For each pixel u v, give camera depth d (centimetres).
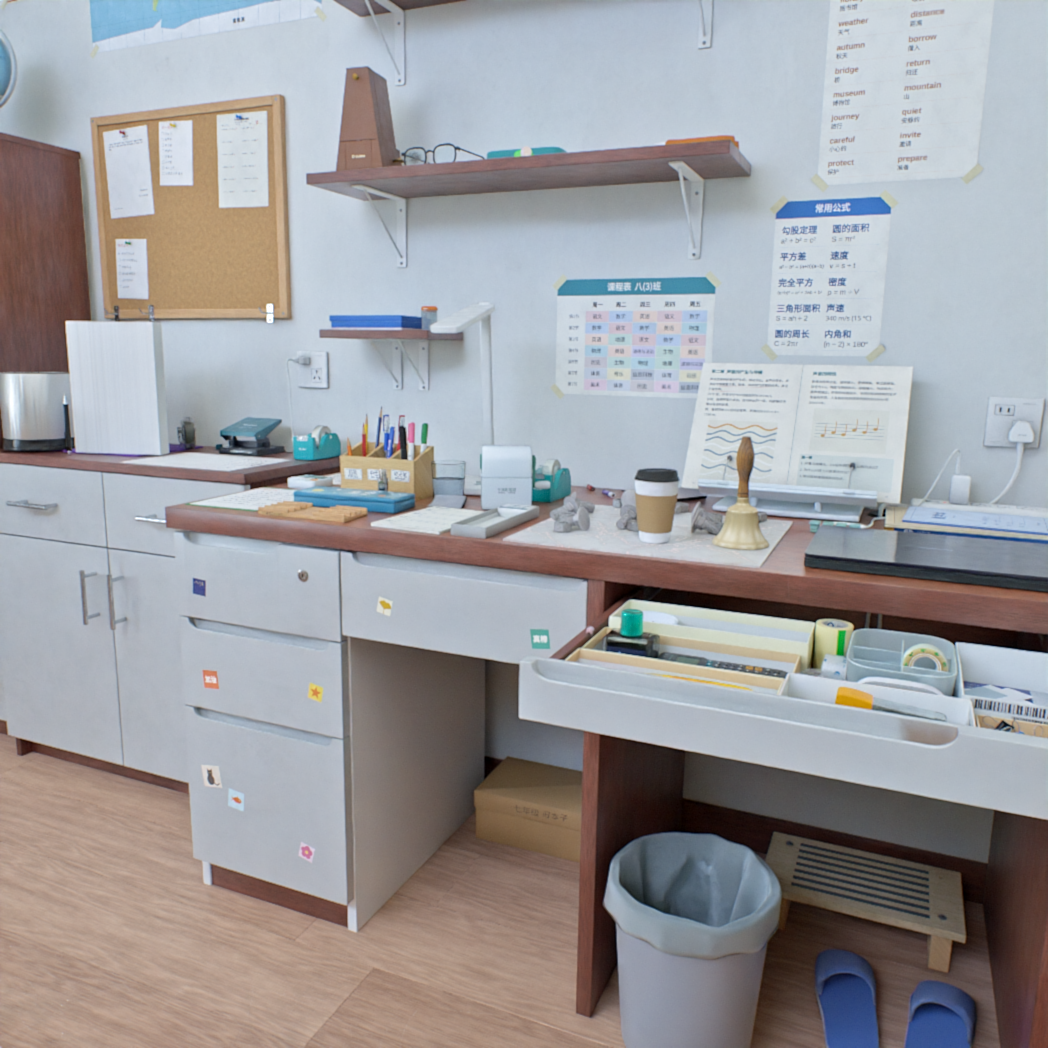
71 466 196.1
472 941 156.2
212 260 217.2
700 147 148.2
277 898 165.2
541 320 186.7
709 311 172.4
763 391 162.9
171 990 143.2
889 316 159.9
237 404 223.0
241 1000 141.2
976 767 80.6
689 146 148.9
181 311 223.0
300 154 203.6
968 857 169.9
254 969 148.3
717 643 111.1
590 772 130.8
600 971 141.1
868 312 161.1
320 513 145.3
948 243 154.2
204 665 158.9
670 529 129.6
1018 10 144.7
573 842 180.6
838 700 93.1
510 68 180.4
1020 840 133.0
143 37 215.8
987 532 131.4
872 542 125.0
